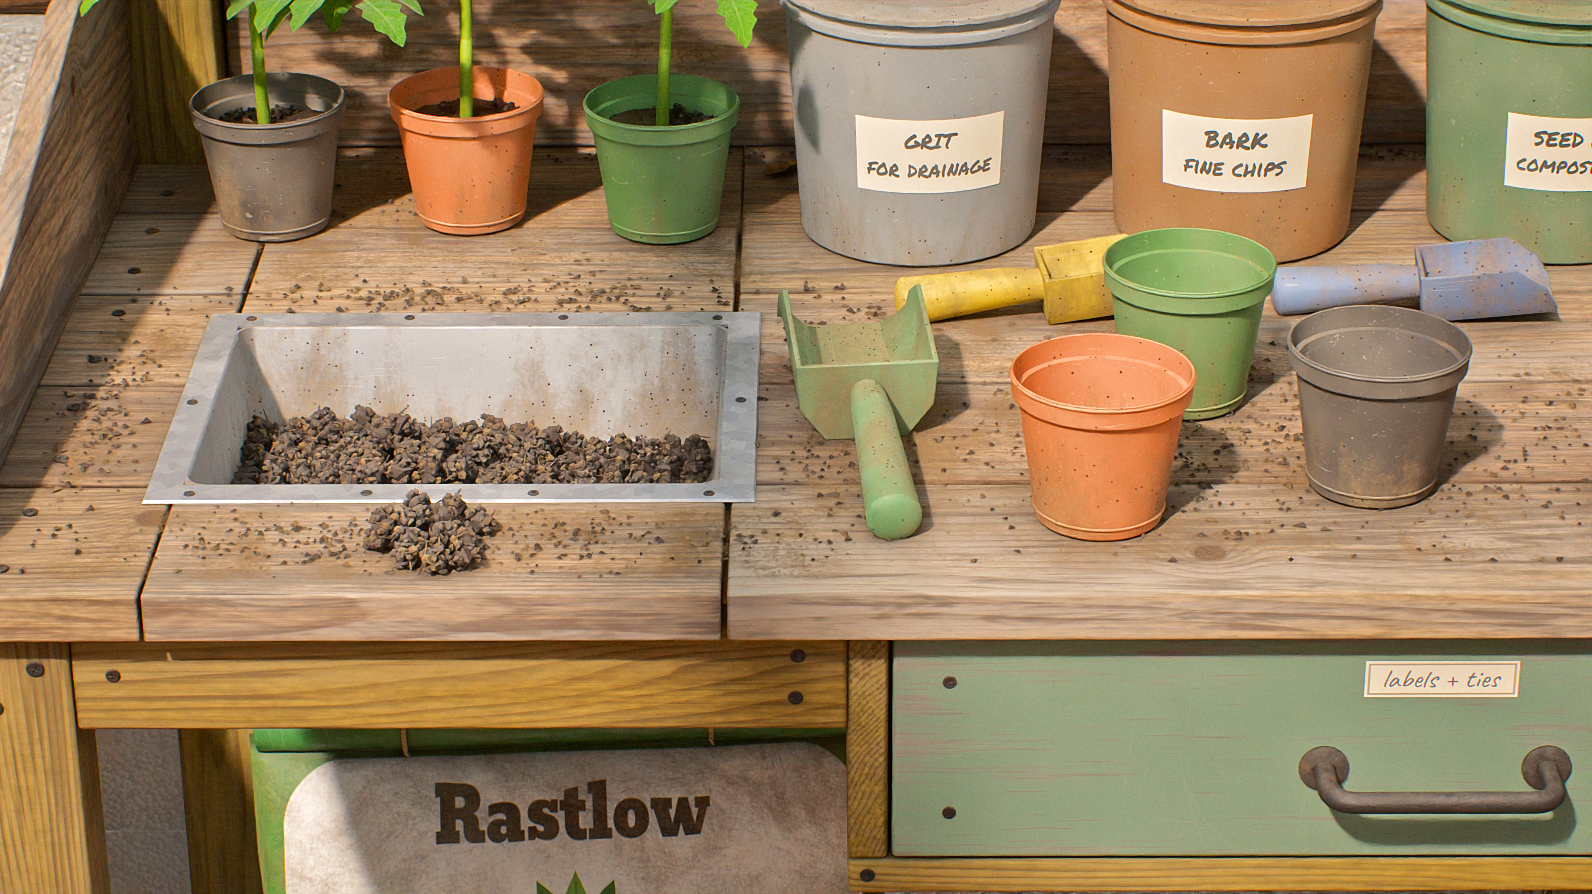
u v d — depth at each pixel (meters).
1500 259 2.097
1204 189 2.132
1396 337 1.901
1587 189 2.128
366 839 2.320
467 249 2.184
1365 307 1.901
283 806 2.330
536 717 1.842
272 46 2.304
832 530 1.849
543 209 2.241
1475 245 2.096
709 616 1.795
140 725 1.845
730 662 1.829
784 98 2.318
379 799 2.324
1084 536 1.835
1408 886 1.882
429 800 2.325
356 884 2.319
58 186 2.061
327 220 2.211
